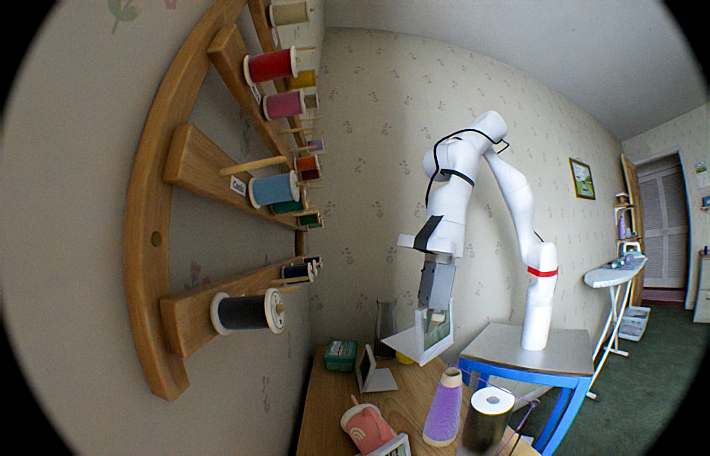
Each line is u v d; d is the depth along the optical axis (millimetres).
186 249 118
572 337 375
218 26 87
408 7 767
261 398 195
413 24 889
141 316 56
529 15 575
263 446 147
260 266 274
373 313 756
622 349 598
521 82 1044
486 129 414
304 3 131
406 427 278
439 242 264
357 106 858
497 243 848
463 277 810
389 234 801
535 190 918
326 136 825
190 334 74
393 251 794
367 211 803
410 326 763
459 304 794
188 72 77
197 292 90
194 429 66
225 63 100
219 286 113
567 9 380
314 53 662
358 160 825
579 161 1010
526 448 129
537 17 560
